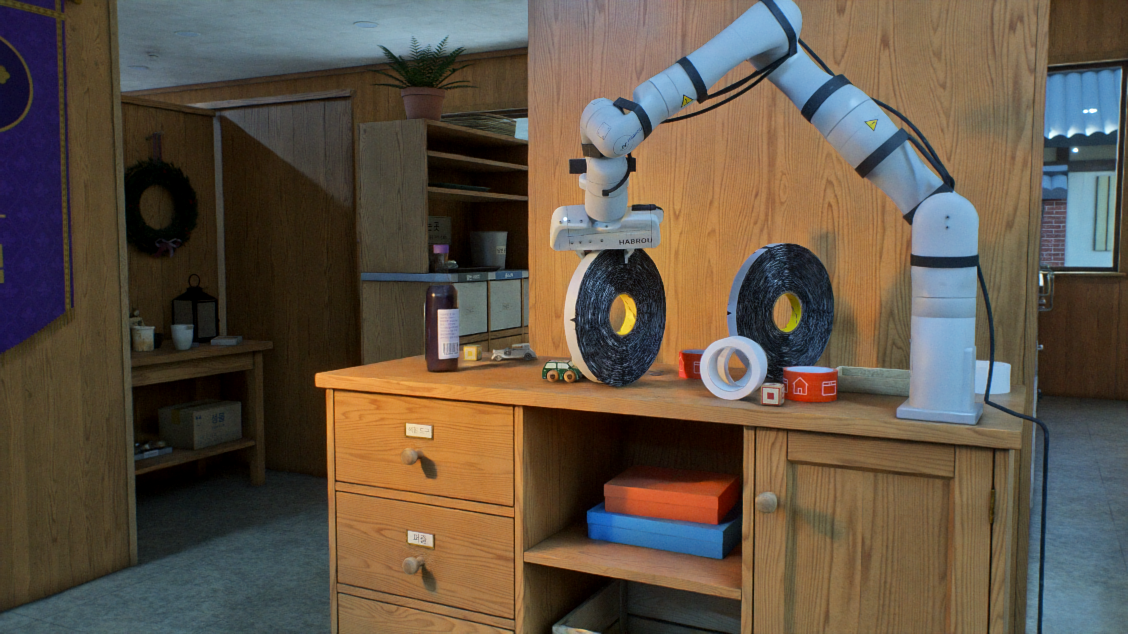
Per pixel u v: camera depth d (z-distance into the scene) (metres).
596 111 1.477
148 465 3.483
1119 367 6.141
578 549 1.758
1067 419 5.474
